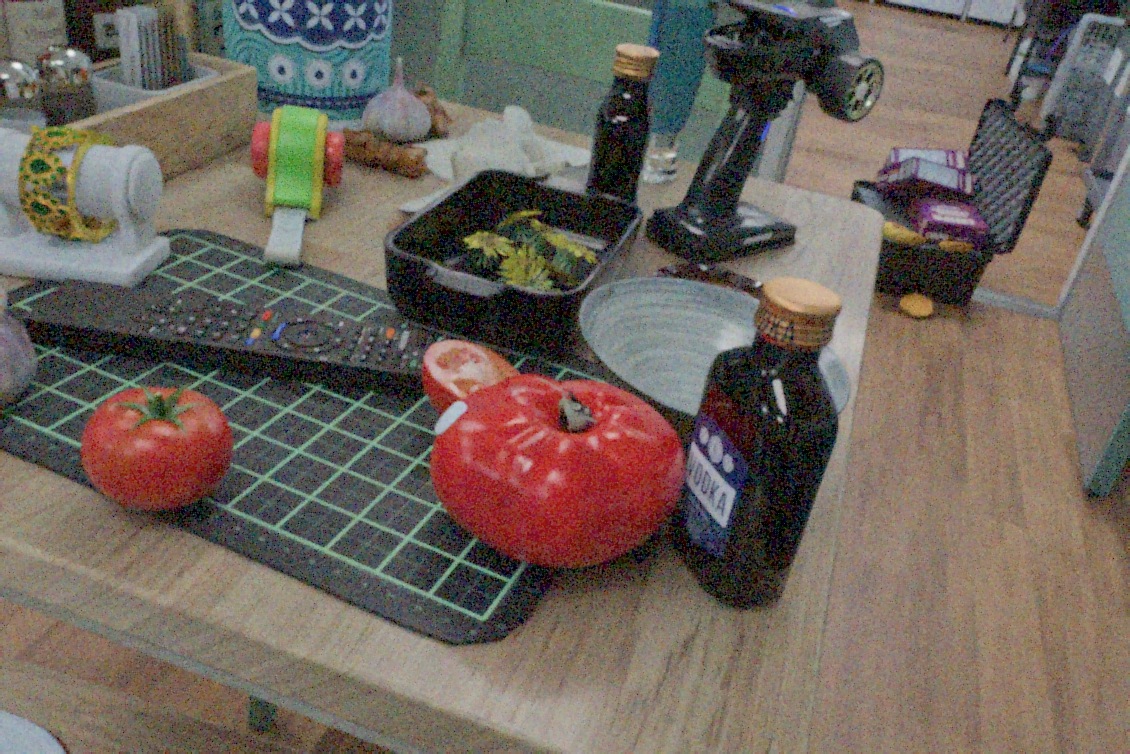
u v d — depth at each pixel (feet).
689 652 1.323
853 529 5.688
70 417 1.549
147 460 1.295
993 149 8.963
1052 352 8.144
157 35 2.404
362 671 1.217
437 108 2.971
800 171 11.379
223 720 3.991
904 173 8.918
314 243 2.229
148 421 1.323
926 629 5.058
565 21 3.750
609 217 2.319
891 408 6.959
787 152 8.909
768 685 1.294
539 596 1.360
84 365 1.675
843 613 5.067
